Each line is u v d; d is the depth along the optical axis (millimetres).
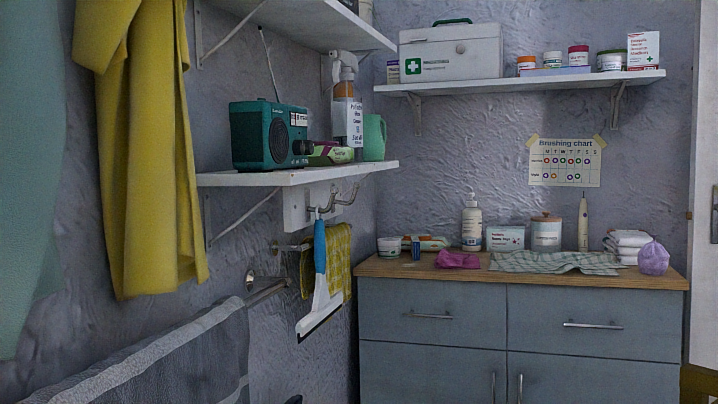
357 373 1733
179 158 675
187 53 698
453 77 1611
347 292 1366
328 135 1469
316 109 1385
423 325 1542
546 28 1730
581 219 1692
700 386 808
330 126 1484
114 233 680
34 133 477
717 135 1406
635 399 1405
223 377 764
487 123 1808
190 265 734
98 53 599
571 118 1735
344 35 1193
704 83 1401
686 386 823
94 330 675
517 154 1791
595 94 1709
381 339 1581
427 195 1886
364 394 1612
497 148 1807
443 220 1879
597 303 1409
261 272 1101
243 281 1031
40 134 481
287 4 929
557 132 1751
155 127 644
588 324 1381
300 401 1145
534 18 1737
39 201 485
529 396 1479
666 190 1680
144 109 638
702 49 1395
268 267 1131
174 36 675
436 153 1864
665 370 1379
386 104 1895
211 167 924
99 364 588
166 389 650
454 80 1611
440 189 1871
